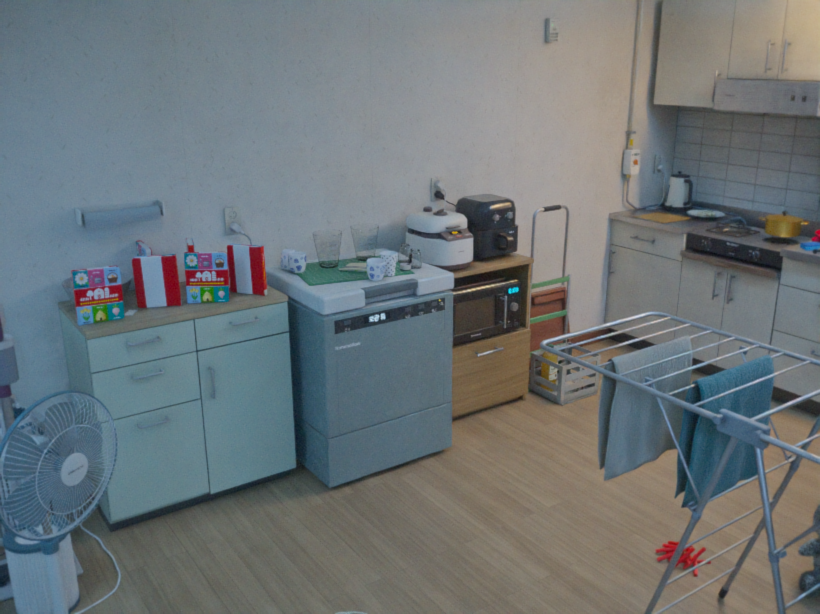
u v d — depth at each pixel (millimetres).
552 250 4765
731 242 4336
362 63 3736
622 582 2859
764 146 4650
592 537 3124
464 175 4246
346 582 2867
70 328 3084
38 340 3223
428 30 3895
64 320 3161
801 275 4023
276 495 3430
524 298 4183
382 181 3963
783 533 3144
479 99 4176
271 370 3336
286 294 3444
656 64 4871
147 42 3173
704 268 4490
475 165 4271
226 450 3310
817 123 4371
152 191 3332
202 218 3484
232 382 3246
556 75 4436
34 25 2935
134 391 3020
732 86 4293
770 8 4146
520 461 3703
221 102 3403
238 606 2746
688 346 2570
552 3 4291
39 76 2987
